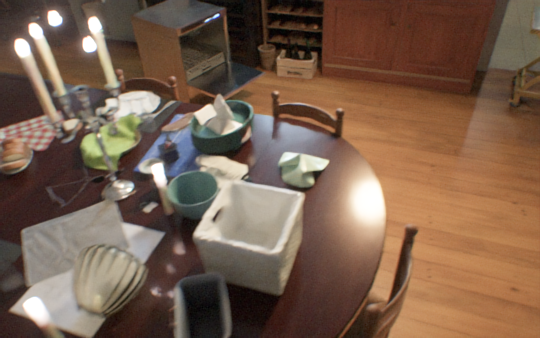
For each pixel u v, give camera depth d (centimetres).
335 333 119.6
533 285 215.3
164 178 161.7
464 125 323.5
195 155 185.3
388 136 317.9
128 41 481.0
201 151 179.6
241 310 126.7
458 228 246.3
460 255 231.7
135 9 430.6
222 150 179.3
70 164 185.6
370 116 339.5
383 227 148.6
